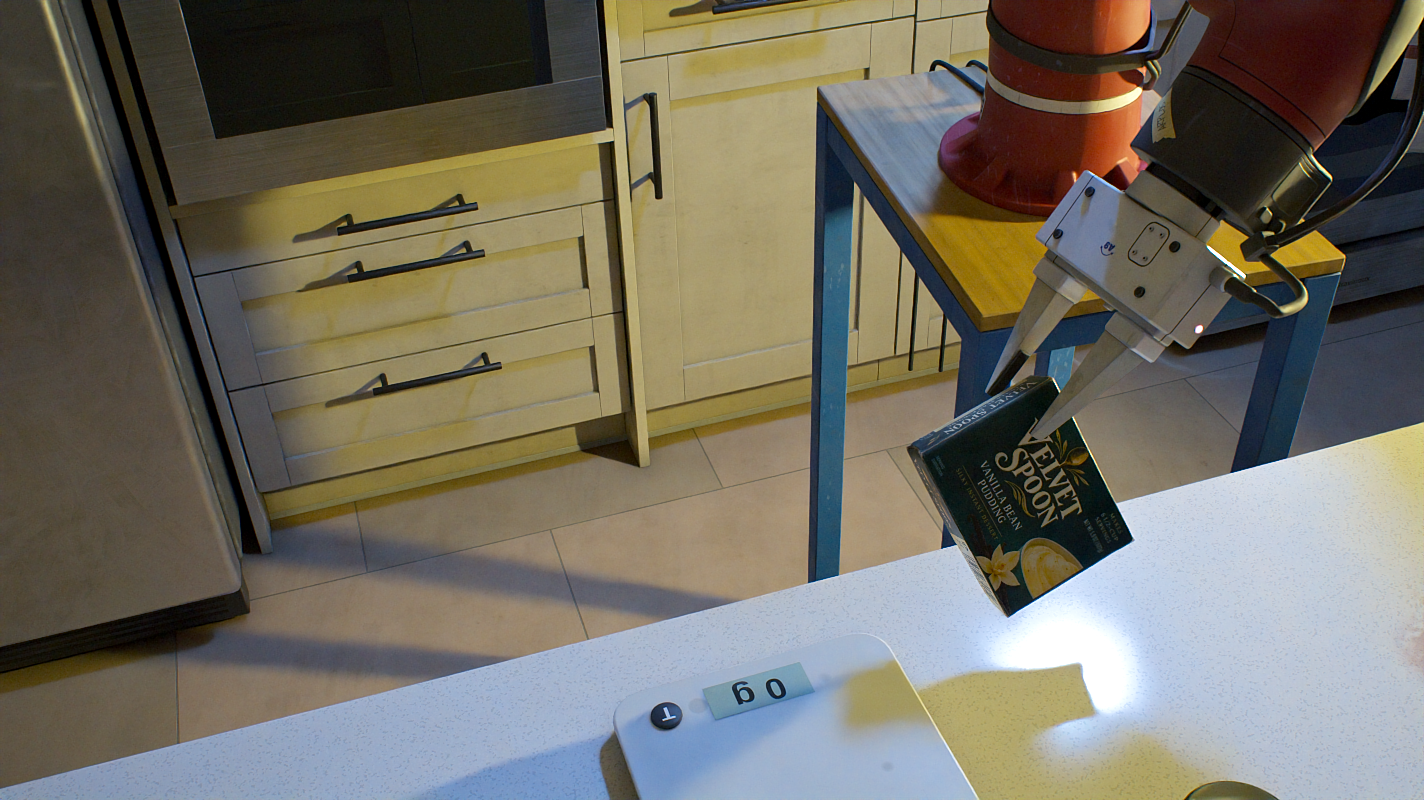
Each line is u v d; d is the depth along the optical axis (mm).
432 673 2033
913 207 1212
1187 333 732
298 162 1858
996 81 1202
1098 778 756
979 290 1104
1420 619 840
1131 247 744
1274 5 685
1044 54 1140
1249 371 2557
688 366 2314
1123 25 1127
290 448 2176
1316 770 755
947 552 901
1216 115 712
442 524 2291
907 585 878
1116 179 1210
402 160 1903
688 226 2159
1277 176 720
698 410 2457
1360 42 693
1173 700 797
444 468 2366
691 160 2092
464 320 2131
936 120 1345
